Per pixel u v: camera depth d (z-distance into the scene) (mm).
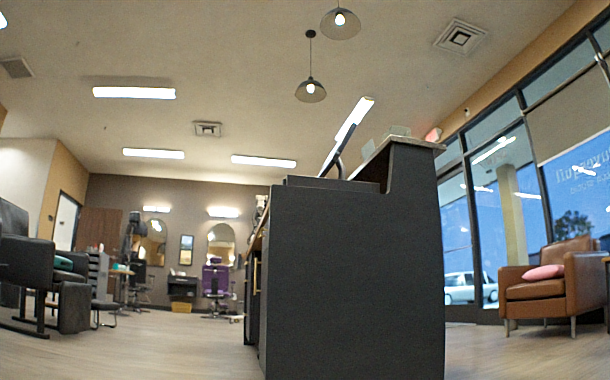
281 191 1168
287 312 1060
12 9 2076
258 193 7402
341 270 1138
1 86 3221
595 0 1743
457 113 4171
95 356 1404
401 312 1143
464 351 1908
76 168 5909
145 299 6250
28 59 2876
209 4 2622
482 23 2632
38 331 1489
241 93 4081
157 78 3668
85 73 3375
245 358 1936
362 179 1755
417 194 1289
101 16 2547
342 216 1193
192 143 5448
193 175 6916
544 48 2533
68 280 1772
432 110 4304
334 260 1142
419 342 1126
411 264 1202
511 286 2301
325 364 1037
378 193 1330
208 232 6929
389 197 1256
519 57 2922
